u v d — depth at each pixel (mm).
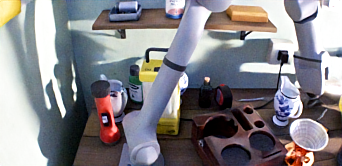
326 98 767
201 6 455
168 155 665
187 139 714
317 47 541
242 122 687
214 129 702
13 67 455
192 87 918
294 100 679
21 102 490
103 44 817
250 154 564
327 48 820
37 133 560
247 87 919
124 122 594
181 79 763
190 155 666
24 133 496
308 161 620
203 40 813
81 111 909
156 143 537
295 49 827
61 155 701
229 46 825
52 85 660
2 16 327
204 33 799
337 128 727
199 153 657
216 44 821
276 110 722
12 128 446
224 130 699
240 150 586
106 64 860
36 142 551
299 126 640
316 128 621
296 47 822
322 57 540
